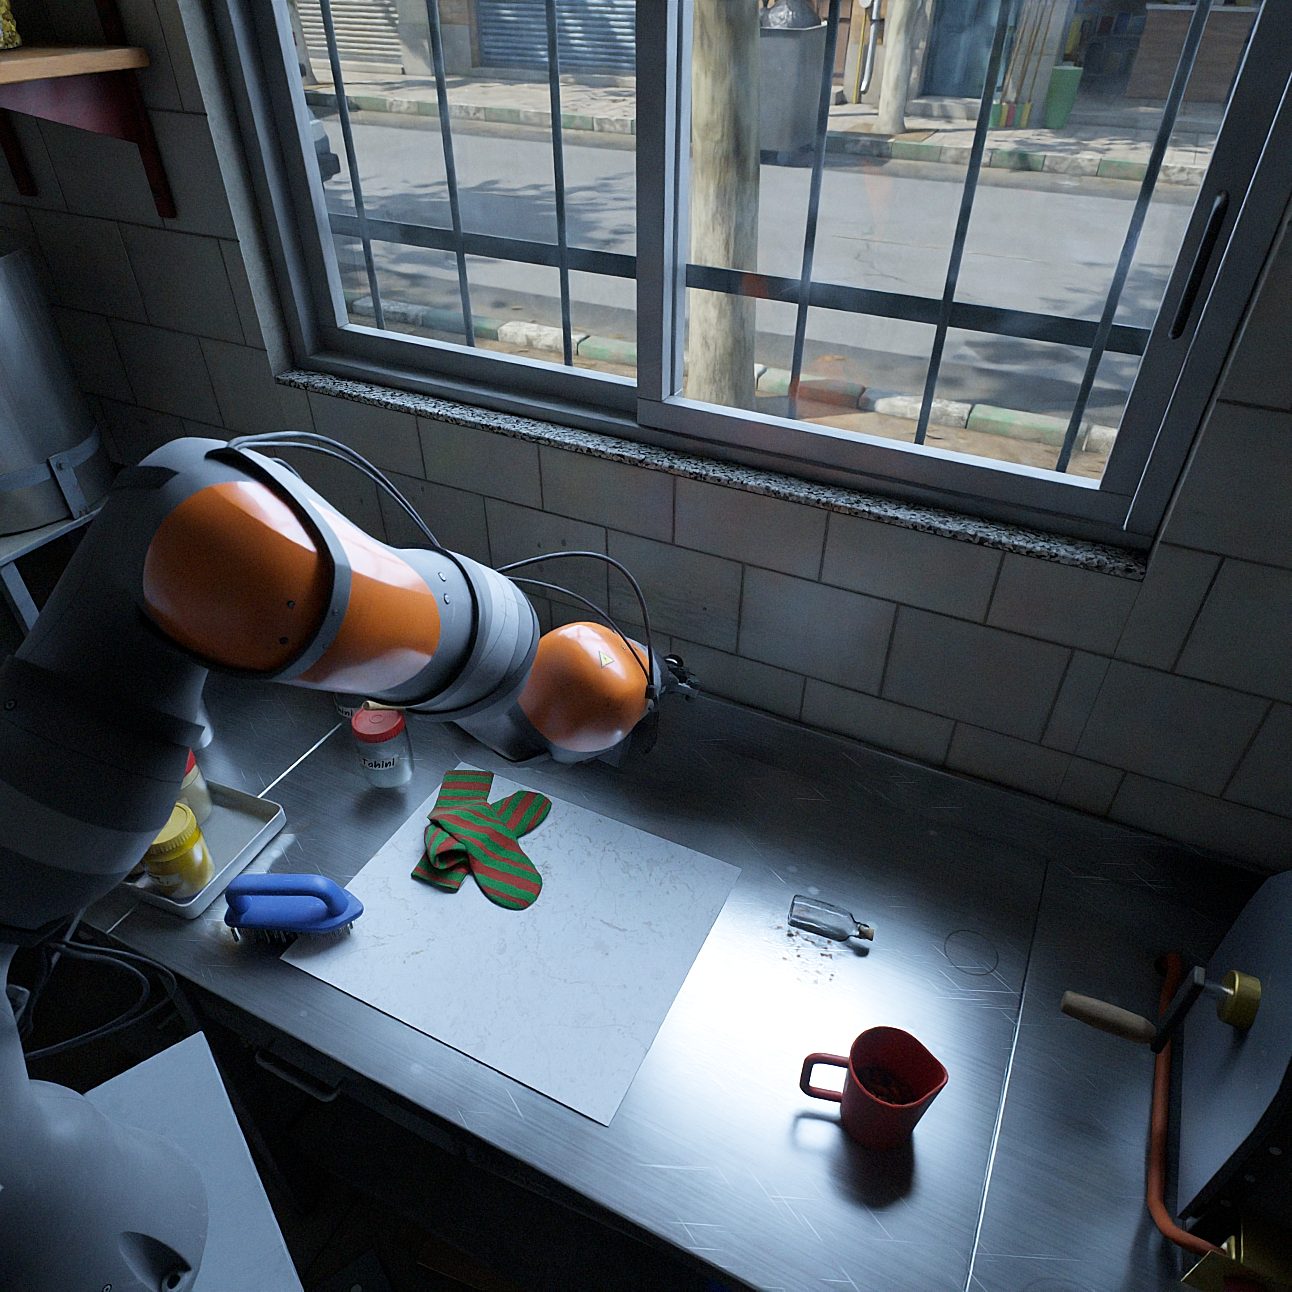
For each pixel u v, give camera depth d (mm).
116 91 1168
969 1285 829
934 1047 1006
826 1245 854
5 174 1388
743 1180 898
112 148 1265
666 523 1200
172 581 551
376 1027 1022
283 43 1158
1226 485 878
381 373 1338
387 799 1290
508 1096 962
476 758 1354
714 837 1238
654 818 1264
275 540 551
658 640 1324
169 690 633
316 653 573
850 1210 877
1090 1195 889
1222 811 1073
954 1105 956
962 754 1195
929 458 1047
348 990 1055
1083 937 1117
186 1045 1006
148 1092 966
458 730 1401
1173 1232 811
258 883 1069
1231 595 932
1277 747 1000
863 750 1248
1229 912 1130
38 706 574
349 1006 1042
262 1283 830
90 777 572
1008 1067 990
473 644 720
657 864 1199
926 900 1159
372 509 1440
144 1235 788
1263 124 761
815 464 1112
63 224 1393
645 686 922
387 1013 1033
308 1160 1752
